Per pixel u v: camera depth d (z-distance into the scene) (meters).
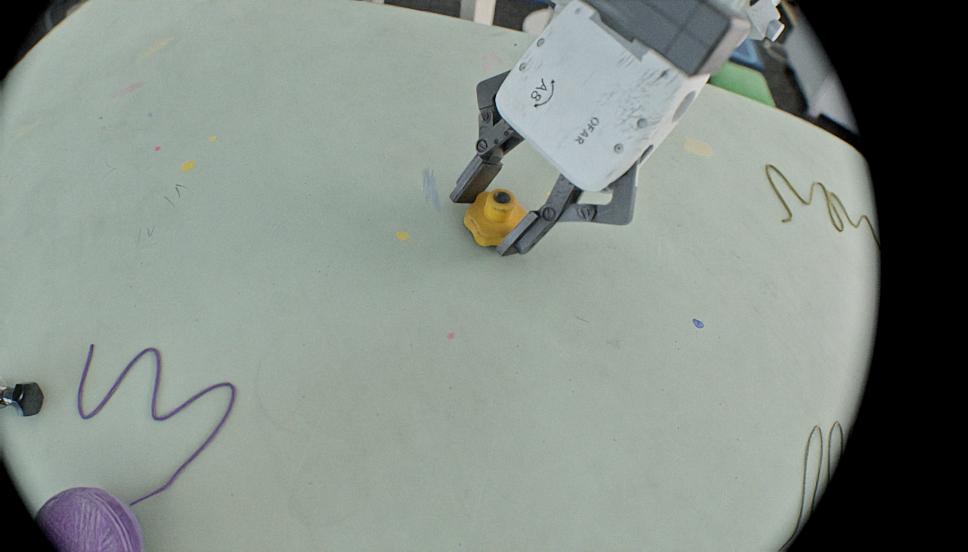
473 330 0.276
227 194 0.332
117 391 0.247
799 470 0.226
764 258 0.312
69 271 0.291
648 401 0.253
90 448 0.228
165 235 0.310
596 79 0.220
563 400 0.253
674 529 0.214
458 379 0.259
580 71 0.225
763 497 0.220
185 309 0.279
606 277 0.299
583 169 0.236
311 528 0.214
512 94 0.257
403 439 0.240
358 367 0.261
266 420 0.243
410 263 0.302
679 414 0.248
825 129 1.498
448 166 0.353
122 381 0.251
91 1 0.536
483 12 0.635
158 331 0.269
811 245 0.321
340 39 0.453
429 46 0.448
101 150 0.359
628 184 0.234
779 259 0.312
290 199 0.330
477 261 0.304
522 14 1.788
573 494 0.225
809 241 0.324
